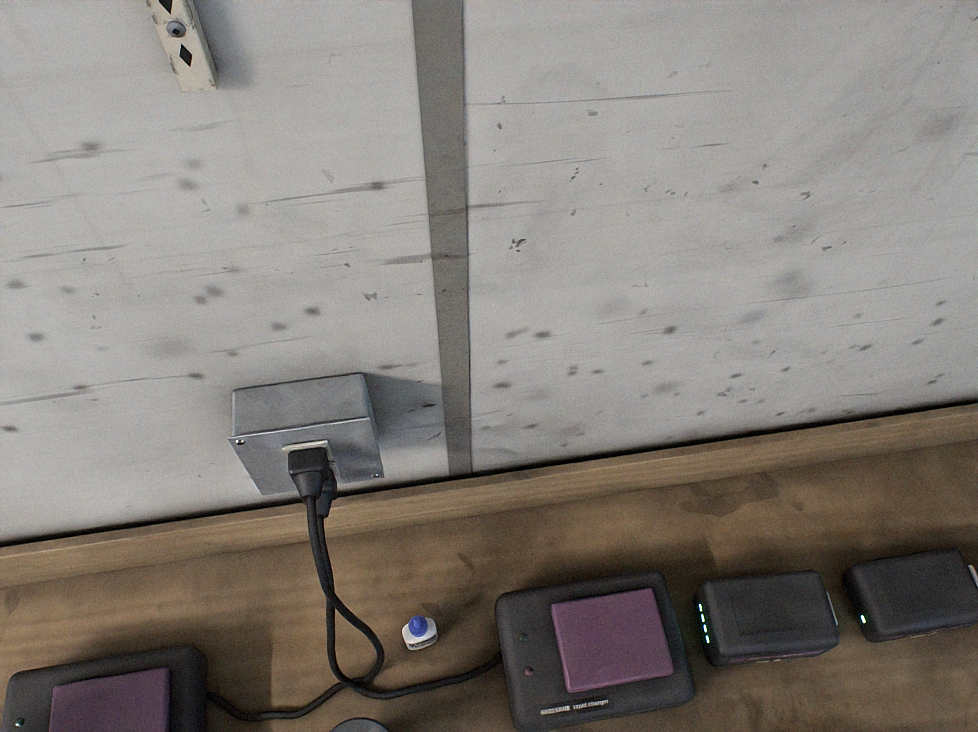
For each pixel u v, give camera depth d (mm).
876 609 779
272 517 775
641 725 759
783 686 779
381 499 786
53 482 687
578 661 729
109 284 484
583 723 747
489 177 459
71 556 775
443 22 367
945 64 442
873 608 781
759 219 534
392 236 488
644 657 731
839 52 422
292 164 426
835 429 833
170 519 792
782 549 849
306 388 605
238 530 788
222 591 817
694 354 679
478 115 419
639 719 762
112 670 730
